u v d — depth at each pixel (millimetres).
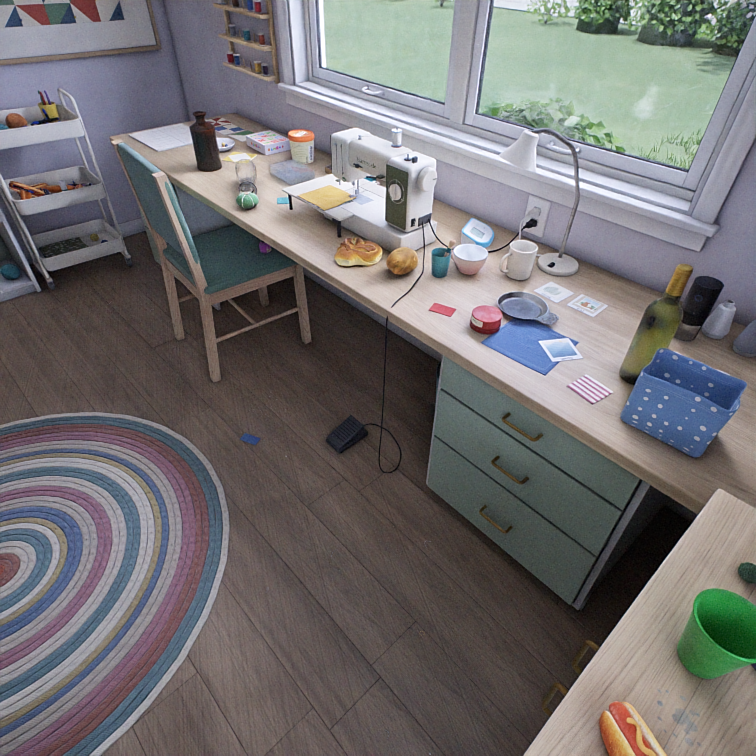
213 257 2236
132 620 1573
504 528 1588
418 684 1460
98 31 2782
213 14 2637
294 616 1591
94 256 2893
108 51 2844
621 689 675
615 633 726
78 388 2322
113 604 1610
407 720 1397
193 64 2981
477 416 1444
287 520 1838
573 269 1651
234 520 1834
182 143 2470
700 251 1464
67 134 2536
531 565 1570
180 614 1587
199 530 1797
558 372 1303
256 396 2303
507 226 1891
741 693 677
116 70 2928
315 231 1853
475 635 1560
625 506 1205
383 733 1375
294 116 2517
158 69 3062
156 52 3015
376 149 1641
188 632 1549
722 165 1334
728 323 1387
